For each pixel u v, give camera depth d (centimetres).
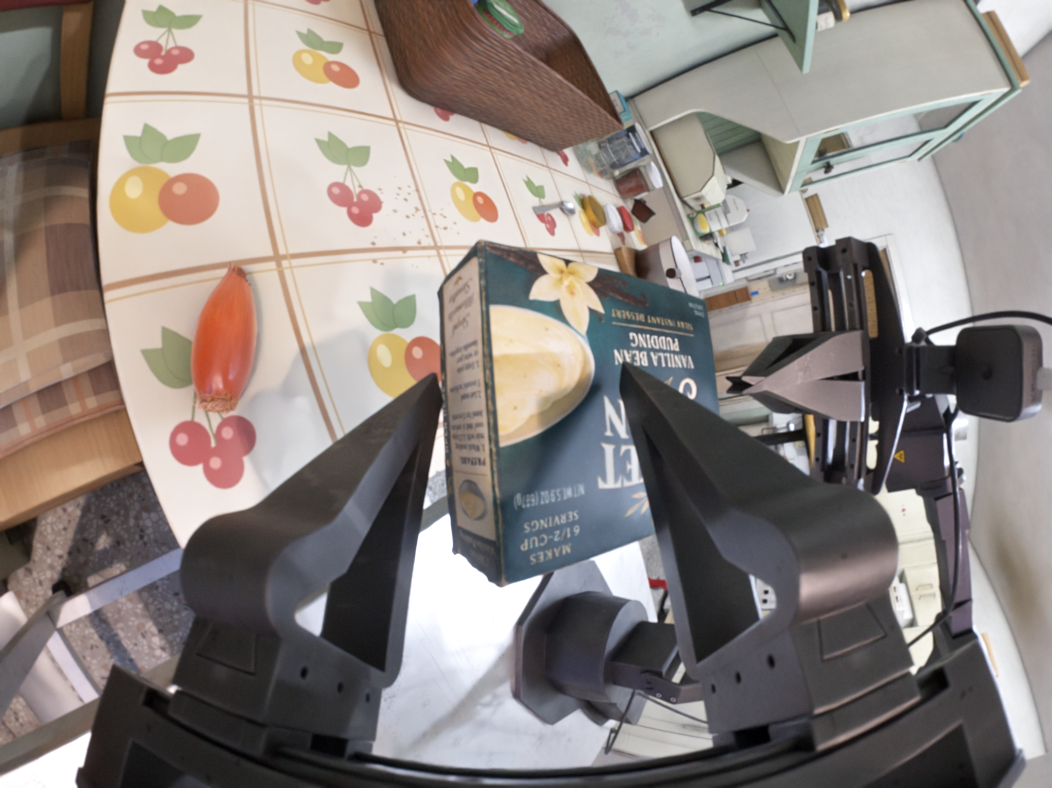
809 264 17.8
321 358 24.3
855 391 14.1
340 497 6.0
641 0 47.9
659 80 79.2
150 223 15.3
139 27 11.4
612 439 10.7
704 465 6.1
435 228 35.1
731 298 372.9
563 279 10.5
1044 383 7.1
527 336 9.6
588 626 35.5
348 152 27.9
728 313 408.7
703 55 68.3
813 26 34.7
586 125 50.9
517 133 50.0
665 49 65.2
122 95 12.1
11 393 16.7
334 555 5.4
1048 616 55.6
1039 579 71.8
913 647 118.1
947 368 12.9
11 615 22.7
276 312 22.1
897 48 40.2
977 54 25.8
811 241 169.9
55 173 18.8
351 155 28.2
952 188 126.5
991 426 140.8
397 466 7.9
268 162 22.0
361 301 27.6
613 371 11.0
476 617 31.7
